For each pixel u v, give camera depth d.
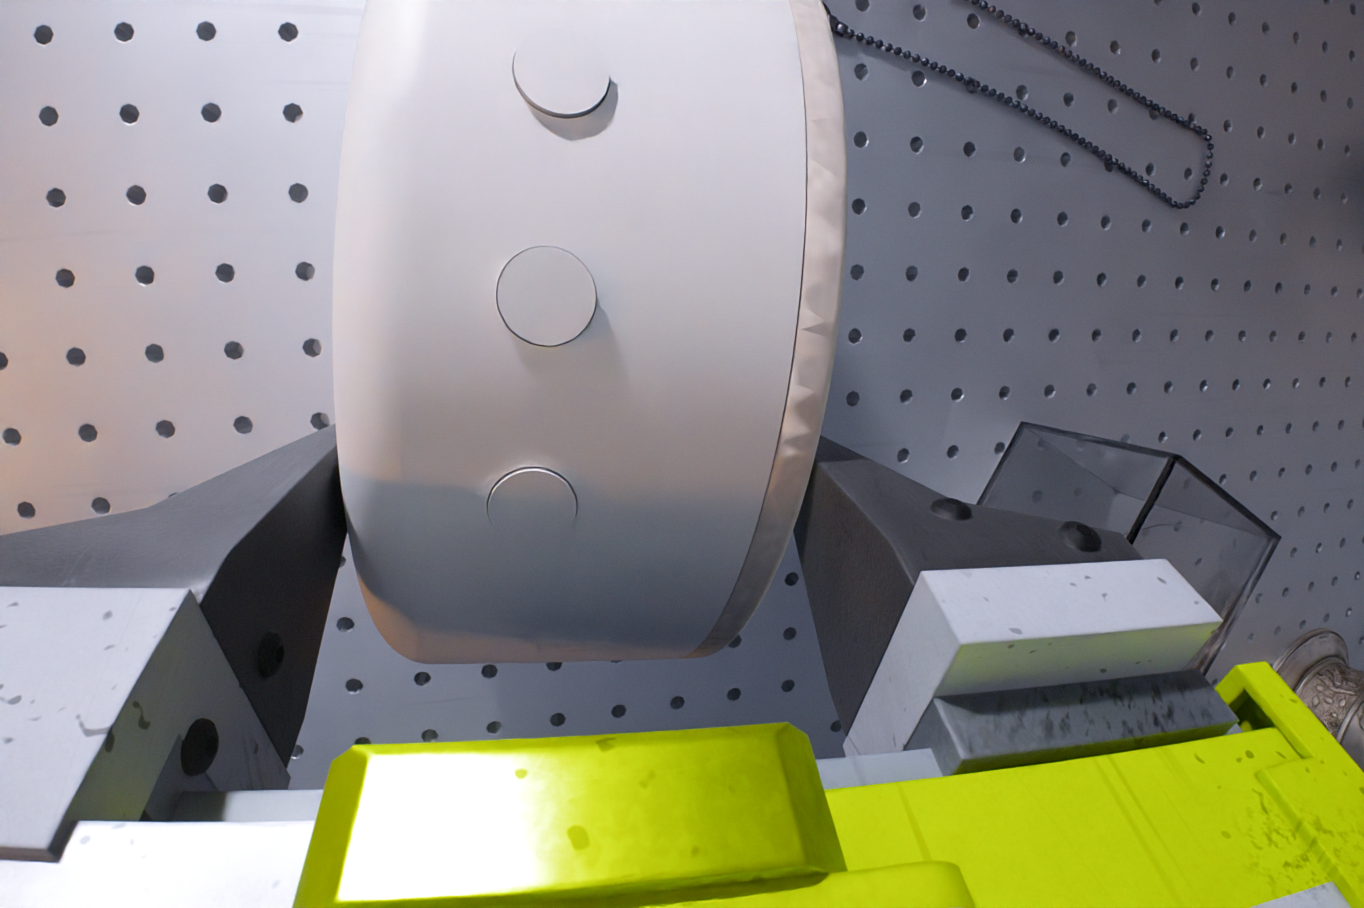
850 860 0.061
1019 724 0.073
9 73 0.177
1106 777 0.070
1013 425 0.288
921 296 0.265
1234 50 0.282
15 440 0.201
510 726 0.257
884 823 0.064
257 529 0.081
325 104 0.202
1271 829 0.065
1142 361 0.300
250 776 0.077
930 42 0.246
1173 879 0.060
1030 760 0.072
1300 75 0.294
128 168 0.191
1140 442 0.308
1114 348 0.294
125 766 0.054
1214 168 0.290
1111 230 0.282
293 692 0.091
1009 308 0.276
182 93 0.191
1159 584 0.080
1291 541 0.353
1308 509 0.352
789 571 0.274
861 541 0.096
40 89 0.180
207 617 0.069
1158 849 0.063
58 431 0.200
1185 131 0.282
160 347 0.211
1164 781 0.069
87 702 0.054
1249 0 0.279
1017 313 0.278
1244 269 0.306
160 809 0.059
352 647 0.236
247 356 0.210
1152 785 0.069
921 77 0.250
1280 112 0.295
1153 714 0.076
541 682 0.256
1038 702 0.076
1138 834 0.064
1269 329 0.318
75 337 0.196
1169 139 0.281
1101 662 0.077
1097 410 0.298
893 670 0.086
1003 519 0.095
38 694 0.054
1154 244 0.289
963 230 0.264
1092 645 0.074
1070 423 0.295
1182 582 0.081
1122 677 0.080
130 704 0.056
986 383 0.280
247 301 0.207
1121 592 0.079
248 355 0.210
